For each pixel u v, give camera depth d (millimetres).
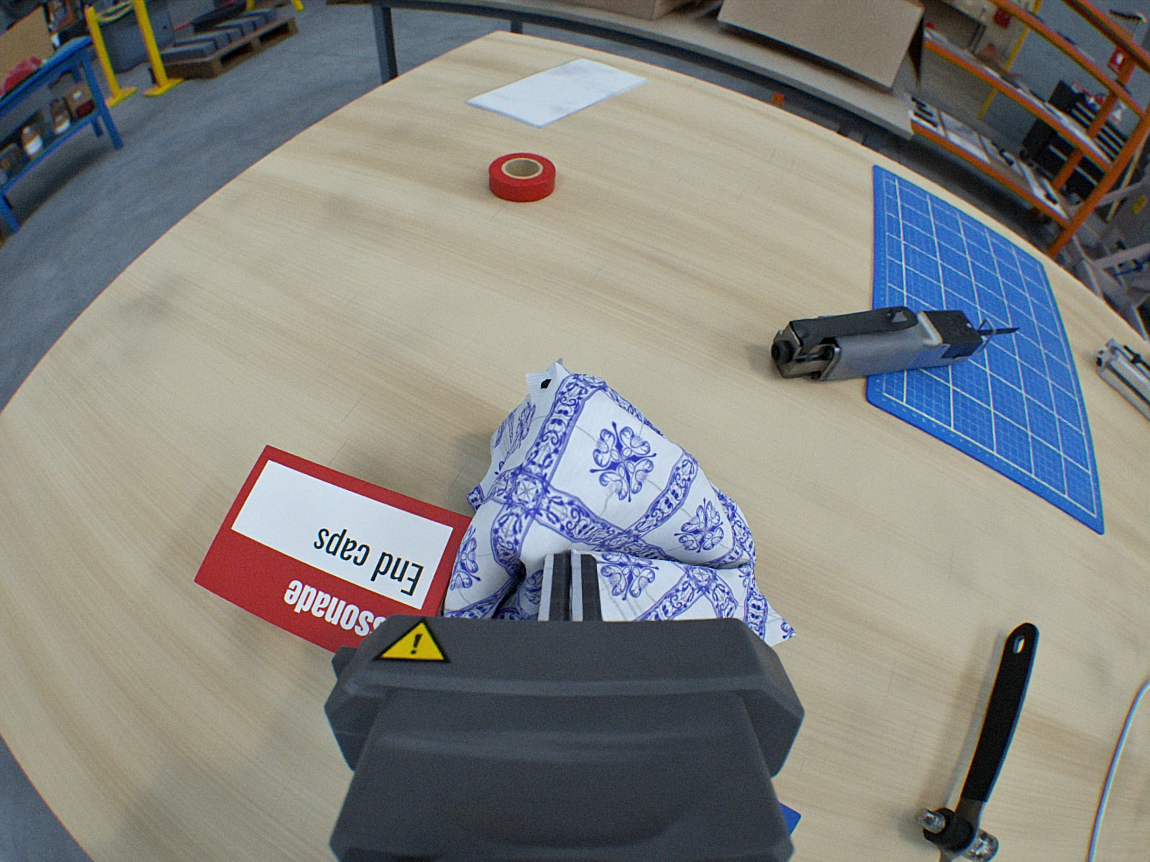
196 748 195
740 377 346
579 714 96
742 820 70
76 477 255
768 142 542
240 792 189
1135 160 2501
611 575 200
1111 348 410
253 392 303
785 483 308
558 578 165
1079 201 2922
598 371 336
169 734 195
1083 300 507
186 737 197
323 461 285
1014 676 234
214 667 219
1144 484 353
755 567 279
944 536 300
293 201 406
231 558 203
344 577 207
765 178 492
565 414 193
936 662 256
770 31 868
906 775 221
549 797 76
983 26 5085
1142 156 2421
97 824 154
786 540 289
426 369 324
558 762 84
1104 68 2177
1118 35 990
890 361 339
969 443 339
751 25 875
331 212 399
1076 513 318
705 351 355
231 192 412
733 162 501
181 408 291
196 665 217
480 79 559
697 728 91
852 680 249
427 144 464
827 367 331
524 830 68
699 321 369
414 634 114
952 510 311
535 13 926
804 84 828
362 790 74
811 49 858
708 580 227
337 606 200
